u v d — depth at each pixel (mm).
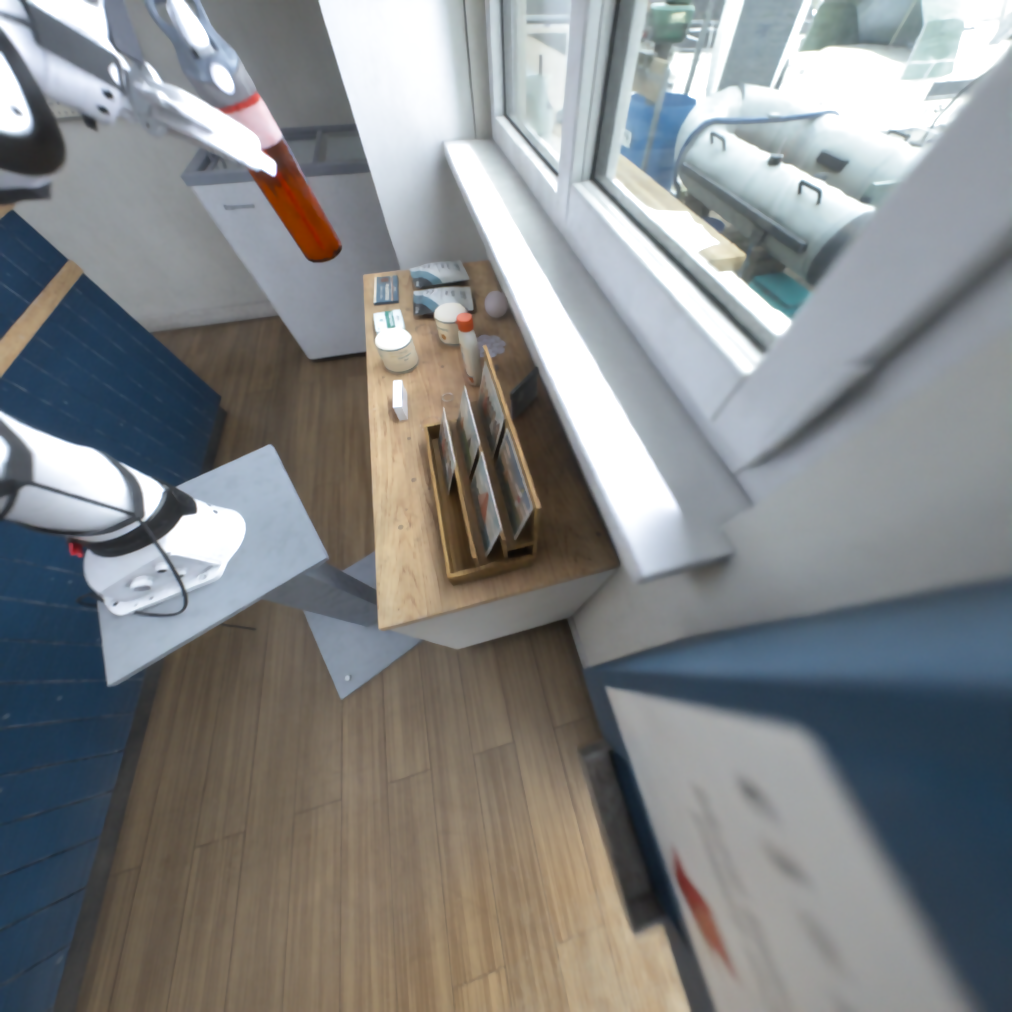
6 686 770
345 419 1744
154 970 813
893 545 181
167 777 999
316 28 1346
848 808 80
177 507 485
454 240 1106
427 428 682
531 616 878
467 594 554
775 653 124
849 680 73
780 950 123
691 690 144
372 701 1103
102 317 1191
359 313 1772
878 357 192
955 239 149
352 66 759
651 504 325
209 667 1150
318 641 1184
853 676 72
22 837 742
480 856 920
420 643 1195
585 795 987
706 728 138
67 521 388
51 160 299
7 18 253
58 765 823
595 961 827
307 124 1553
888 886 75
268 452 684
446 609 541
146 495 448
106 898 873
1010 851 53
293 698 1105
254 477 653
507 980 811
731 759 125
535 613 847
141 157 1510
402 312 967
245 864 907
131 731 1018
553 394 420
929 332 179
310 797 979
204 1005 787
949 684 56
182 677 1133
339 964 821
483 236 634
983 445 141
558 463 694
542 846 931
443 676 1143
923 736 61
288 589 756
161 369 1382
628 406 393
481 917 862
